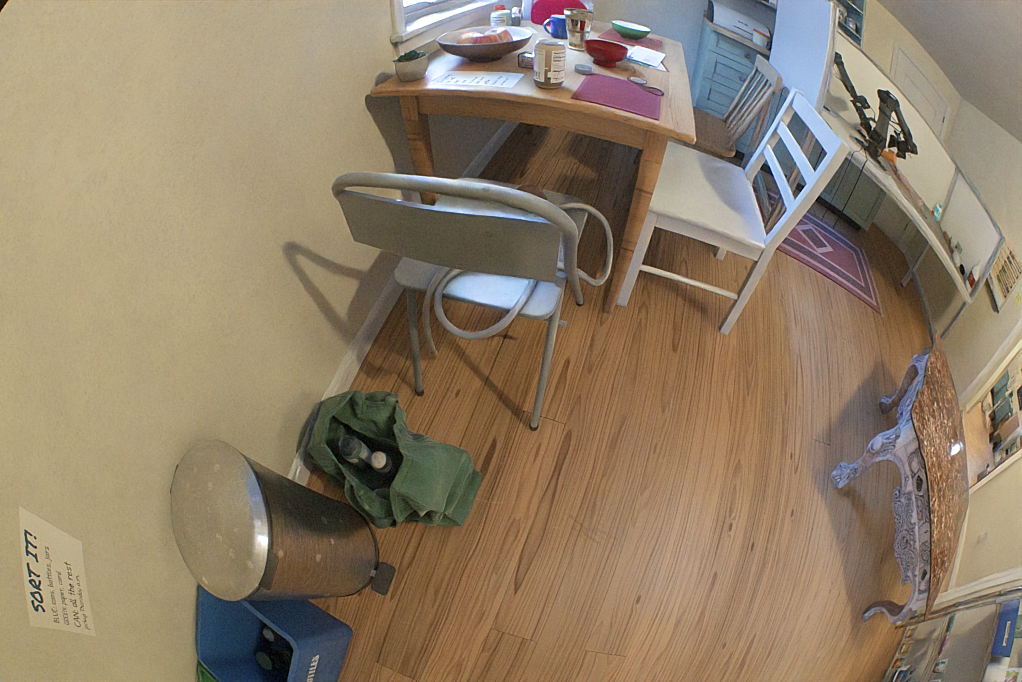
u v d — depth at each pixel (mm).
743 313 1332
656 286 1378
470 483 1041
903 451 614
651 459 1094
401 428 955
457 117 1283
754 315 1330
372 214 562
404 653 825
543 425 1146
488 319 1309
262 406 811
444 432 1136
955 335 908
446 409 1168
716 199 972
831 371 1217
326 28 484
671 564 947
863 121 761
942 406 528
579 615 892
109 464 295
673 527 998
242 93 404
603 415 1159
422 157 970
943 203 644
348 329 1126
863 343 1283
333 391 1113
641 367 1229
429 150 977
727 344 1269
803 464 1053
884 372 1209
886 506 903
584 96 669
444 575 947
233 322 651
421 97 791
